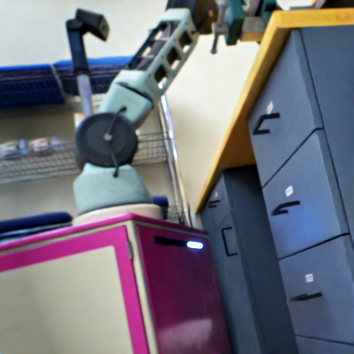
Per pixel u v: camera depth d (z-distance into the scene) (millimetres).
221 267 2170
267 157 1161
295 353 1701
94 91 2392
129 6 2684
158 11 2731
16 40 2463
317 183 883
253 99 1167
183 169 2600
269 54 956
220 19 957
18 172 2262
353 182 849
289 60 907
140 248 914
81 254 900
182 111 2661
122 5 2673
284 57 929
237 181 1758
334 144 852
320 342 1031
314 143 863
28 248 912
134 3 2697
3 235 1947
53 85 2240
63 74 2103
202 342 1131
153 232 993
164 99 2211
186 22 1252
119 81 1137
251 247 1726
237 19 959
